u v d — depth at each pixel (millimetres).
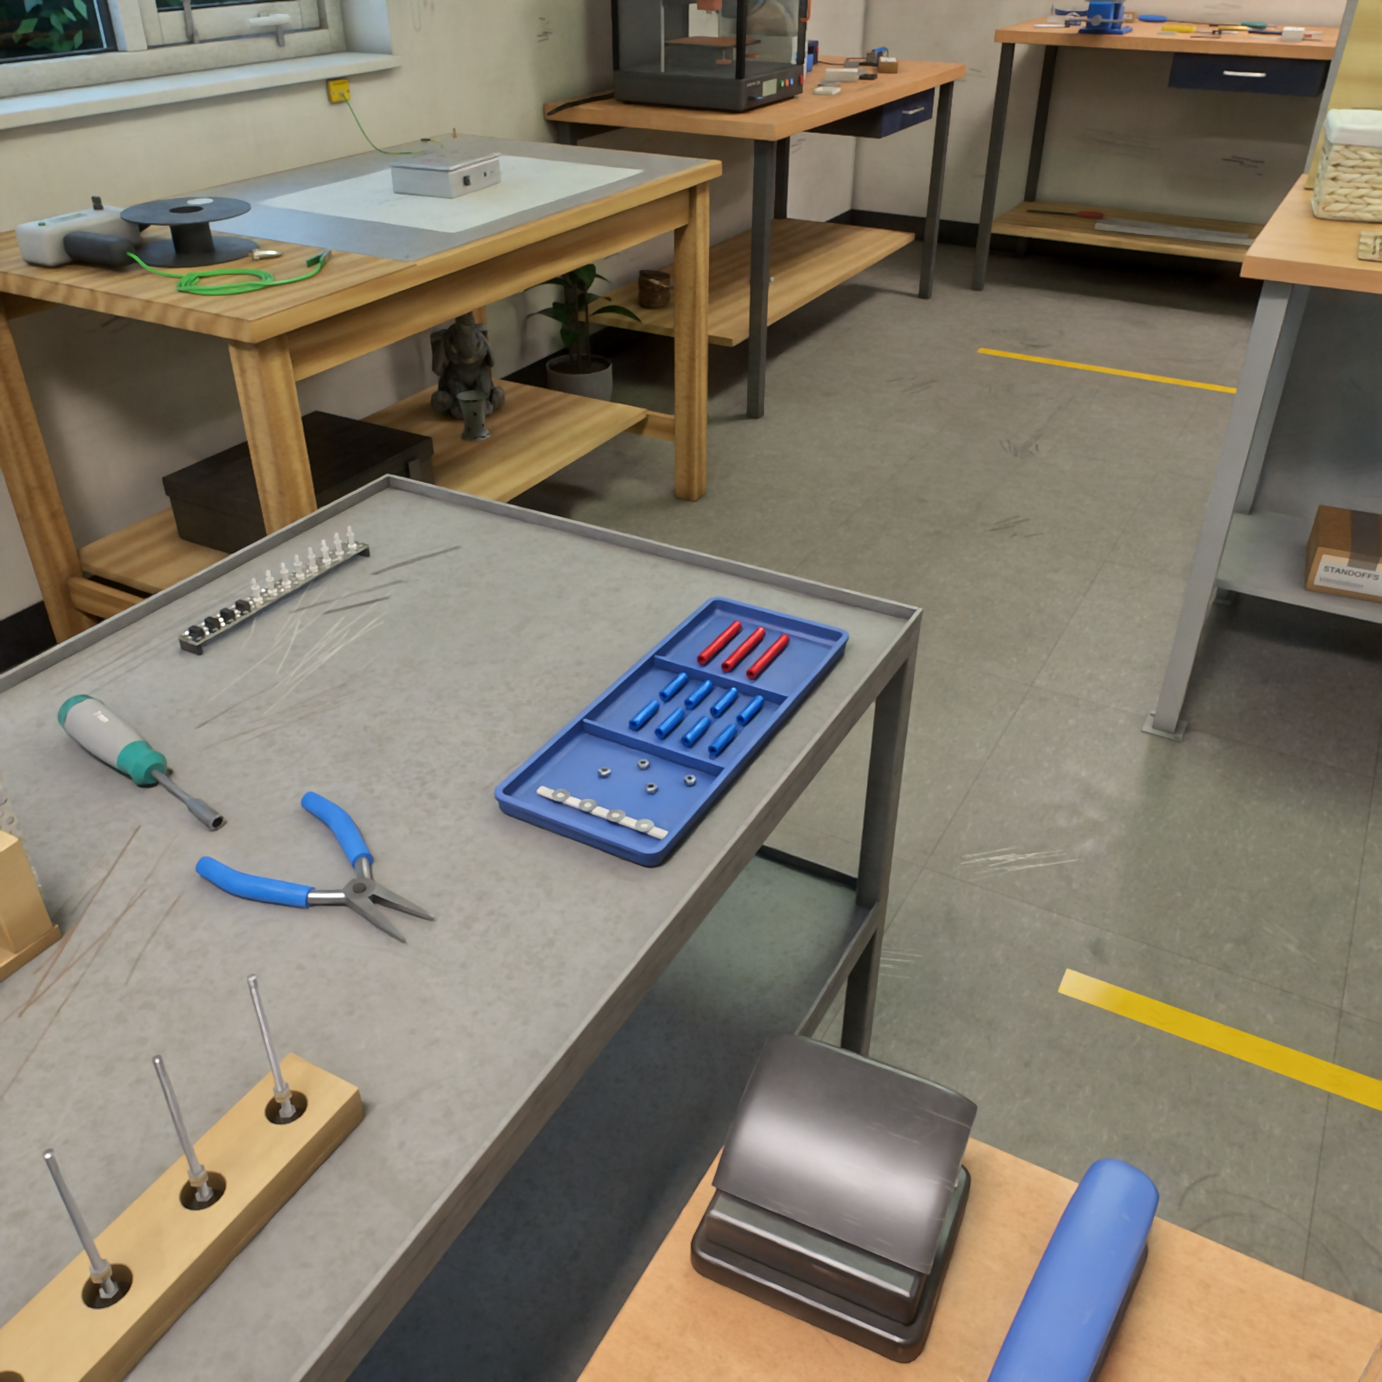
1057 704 2339
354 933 698
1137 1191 563
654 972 690
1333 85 2214
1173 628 2582
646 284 3715
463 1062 622
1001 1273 591
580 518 3027
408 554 1098
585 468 3290
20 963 674
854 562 2833
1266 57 3961
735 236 4557
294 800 800
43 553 2283
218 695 905
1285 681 2410
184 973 672
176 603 1021
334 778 820
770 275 4095
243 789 810
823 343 4208
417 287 2030
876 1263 555
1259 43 3927
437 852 758
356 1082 611
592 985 666
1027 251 5217
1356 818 2053
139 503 2607
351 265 1944
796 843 1995
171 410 2616
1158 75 4711
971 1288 585
